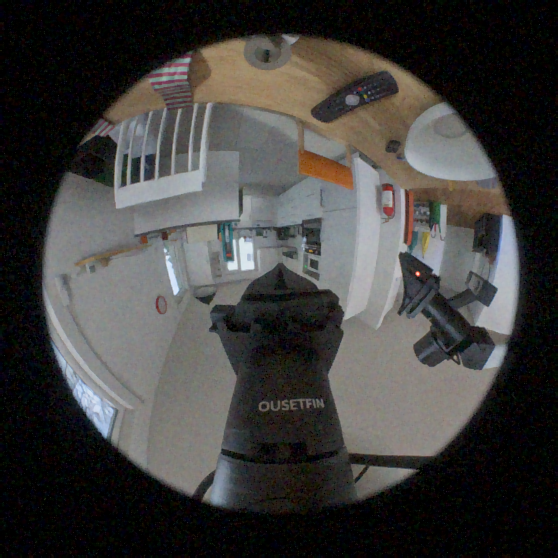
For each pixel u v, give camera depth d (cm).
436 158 10.3
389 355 109.9
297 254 292.0
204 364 114.0
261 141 91.6
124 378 35.3
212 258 327.1
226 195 117.6
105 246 43.9
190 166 29.2
